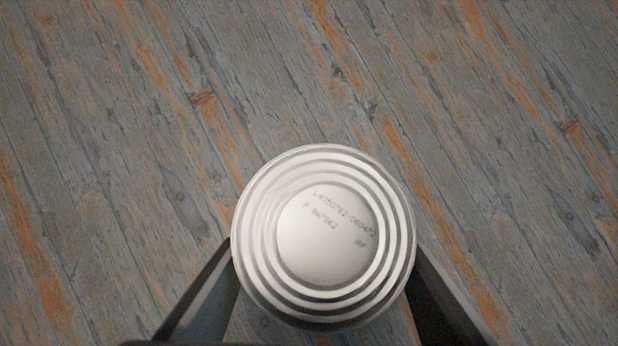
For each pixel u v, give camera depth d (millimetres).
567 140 230
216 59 214
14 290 179
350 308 99
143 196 194
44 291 180
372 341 193
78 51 206
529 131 228
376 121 218
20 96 197
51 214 187
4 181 188
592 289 212
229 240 113
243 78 214
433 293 87
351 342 191
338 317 98
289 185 103
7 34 203
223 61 214
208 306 82
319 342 190
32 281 180
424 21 235
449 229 210
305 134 211
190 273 189
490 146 223
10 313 177
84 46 207
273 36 221
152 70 208
